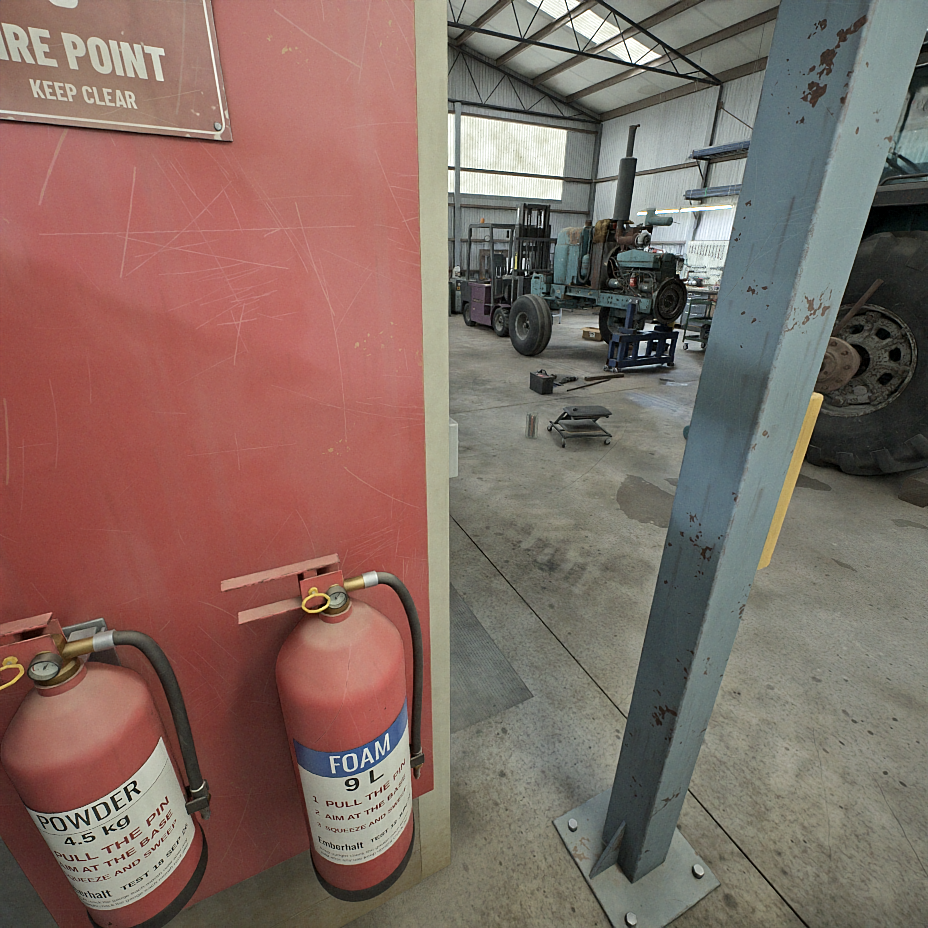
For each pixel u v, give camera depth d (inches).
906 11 23.21
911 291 127.39
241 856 35.35
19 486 21.03
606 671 79.53
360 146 21.91
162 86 18.20
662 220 248.56
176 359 21.85
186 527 24.82
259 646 29.38
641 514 127.42
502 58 447.26
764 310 29.05
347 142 21.63
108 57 17.31
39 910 32.68
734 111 392.29
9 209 17.75
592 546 113.24
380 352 25.88
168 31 17.73
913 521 126.08
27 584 22.59
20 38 16.25
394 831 29.50
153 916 25.00
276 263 22.17
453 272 503.98
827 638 87.10
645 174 479.97
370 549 30.30
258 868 36.62
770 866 54.51
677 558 38.58
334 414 26.03
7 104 16.67
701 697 42.15
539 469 152.77
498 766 64.63
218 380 22.93
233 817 33.60
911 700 75.18
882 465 139.66
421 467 29.70
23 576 22.39
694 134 426.44
